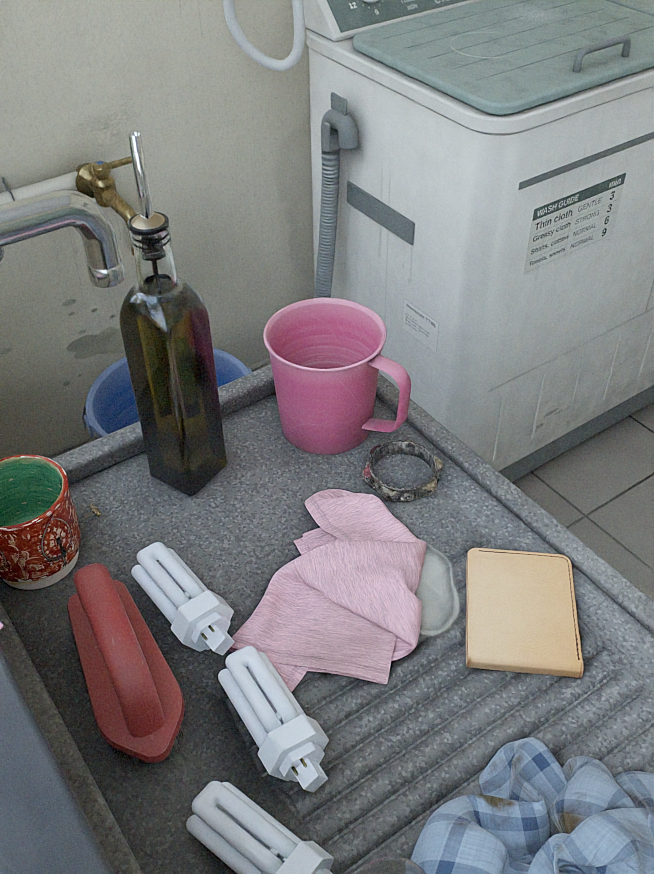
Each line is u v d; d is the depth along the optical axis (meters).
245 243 1.730
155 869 0.581
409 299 1.497
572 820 0.555
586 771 0.580
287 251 1.804
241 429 0.897
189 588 0.701
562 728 0.651
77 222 0.564
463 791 0.617
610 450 1.876
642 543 1.687
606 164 1.350
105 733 0.615
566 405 1.705
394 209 1.429
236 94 1.536
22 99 1.331
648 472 1.826
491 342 1.439
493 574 0.741
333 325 0.878
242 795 0.592
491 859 0.534
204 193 1.611
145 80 1.426
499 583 0.734
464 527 0.796
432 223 1.360
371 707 0.666
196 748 0.644
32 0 1.262
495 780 0.616
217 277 1.737
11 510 0.773
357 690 0.677
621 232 1.479
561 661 0.678
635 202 1.454
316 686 0.680
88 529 0.800
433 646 0.705
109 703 0.631
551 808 0.571
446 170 1.283
